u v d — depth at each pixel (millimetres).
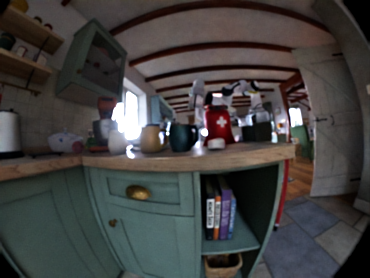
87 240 251
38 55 261
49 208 172
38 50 297
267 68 1686
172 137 329
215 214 322
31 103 343
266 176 282
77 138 505
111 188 339
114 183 336
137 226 313
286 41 915
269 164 229
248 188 417
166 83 2634
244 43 1203
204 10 782
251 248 223
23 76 237
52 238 131
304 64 664
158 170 262
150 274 296
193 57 1698
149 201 303
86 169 351
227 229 303
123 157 290
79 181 322
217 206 321
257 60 1599
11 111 151
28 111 326
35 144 377
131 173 312
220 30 1066
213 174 788
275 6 468
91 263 202
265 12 608
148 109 2388
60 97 574
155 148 365
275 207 213
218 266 320
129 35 1063
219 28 1033
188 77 2414
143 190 293
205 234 354
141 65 1791
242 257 309
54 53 438
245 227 335
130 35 1067
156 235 297
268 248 394
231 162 226
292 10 401
